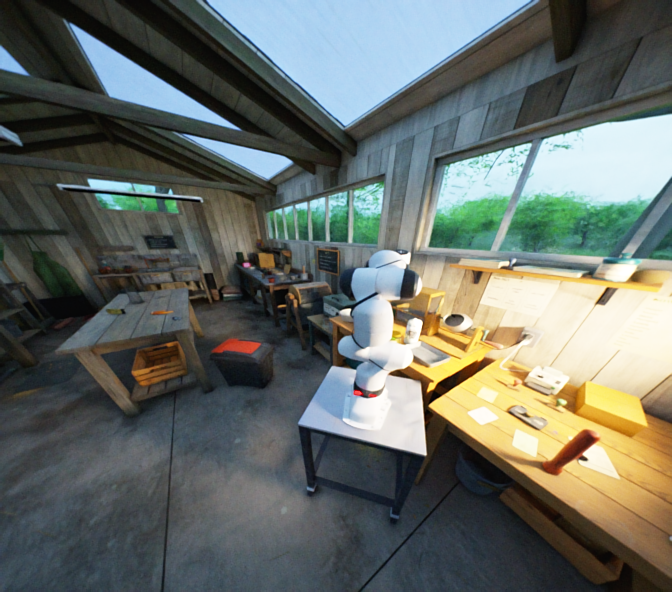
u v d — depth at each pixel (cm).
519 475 61.5
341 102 133.3
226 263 429.9
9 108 196.8
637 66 64.7
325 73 116.9
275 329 292.8
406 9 81.6
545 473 60.2
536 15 71.6
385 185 152.6
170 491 106.5
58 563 82.8
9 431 137.0
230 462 120.6
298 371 202.7
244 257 443.3
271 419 149.3
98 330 133.1
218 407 158.9
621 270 70.6
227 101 157.1
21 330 258.7
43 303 299.4
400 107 121.4
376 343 59.4
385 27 89.0
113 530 92.2
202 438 134.5
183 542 89.0
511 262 95.0
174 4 93.3
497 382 98.2
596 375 91.8
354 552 87.0
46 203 280.6
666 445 69.2
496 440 69.9
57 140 263.0
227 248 418.8
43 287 312.0
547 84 79.8
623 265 69.9
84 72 170.1
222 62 122.2
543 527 90.2
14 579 78.8
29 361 201.0
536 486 58.4
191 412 154.0
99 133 277.3
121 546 87.6
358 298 55.1
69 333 271.0
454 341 121.7
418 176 130.7
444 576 81.2
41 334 263.4
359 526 94.8
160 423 144.6
